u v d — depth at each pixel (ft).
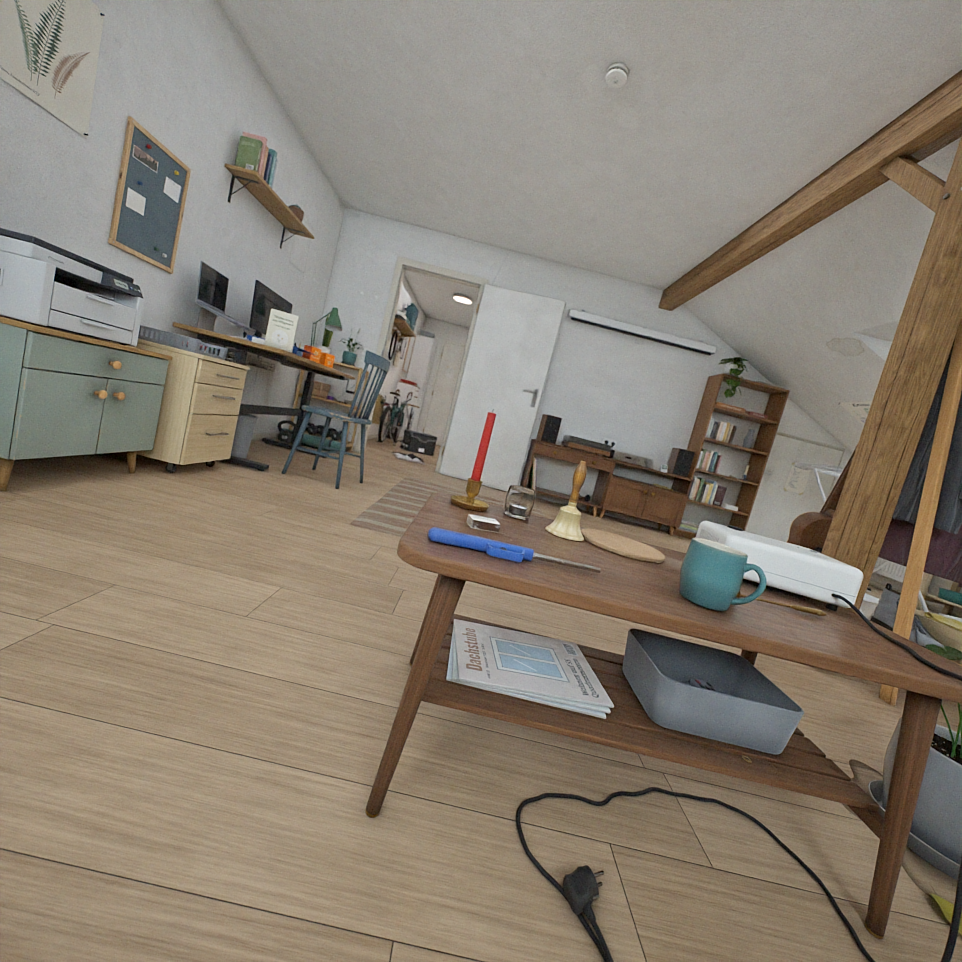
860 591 5.493
